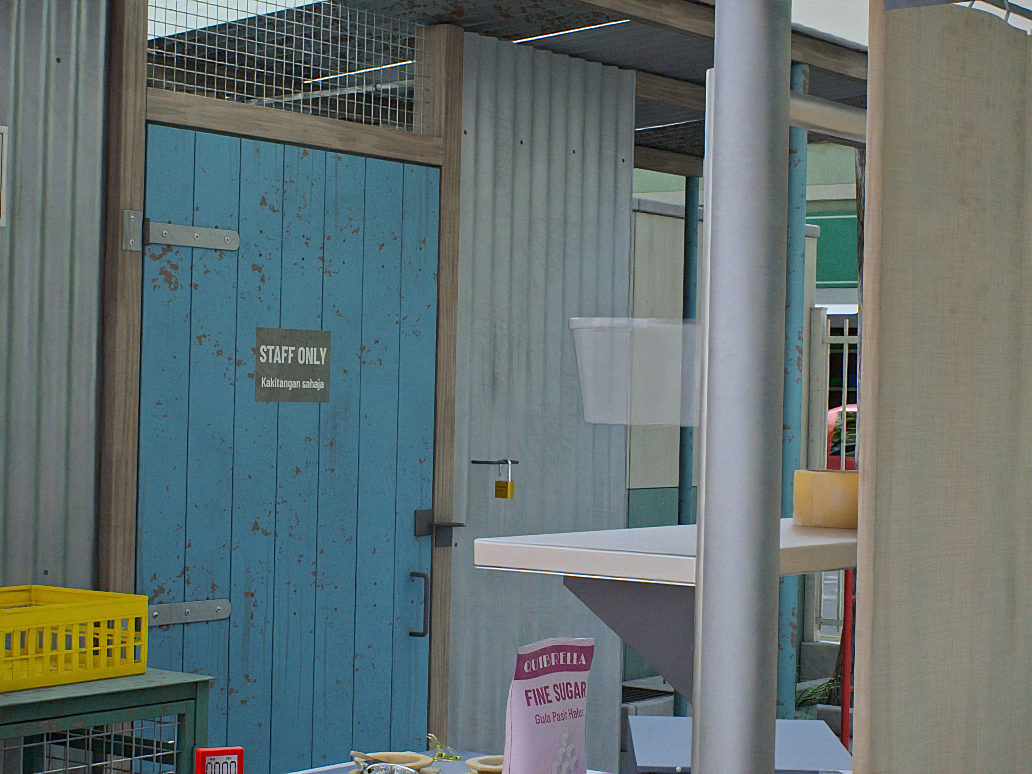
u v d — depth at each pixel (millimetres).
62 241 4230
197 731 3840
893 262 1372
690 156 7392
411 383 5056
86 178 4287
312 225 4773
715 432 1344
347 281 4869
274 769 4700
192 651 4496
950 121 1449
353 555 4900
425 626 5034
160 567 4419
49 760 4090
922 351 1415
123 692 3699
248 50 5451
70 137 4237
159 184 4401
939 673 1449
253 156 4620
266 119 4650
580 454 5674
